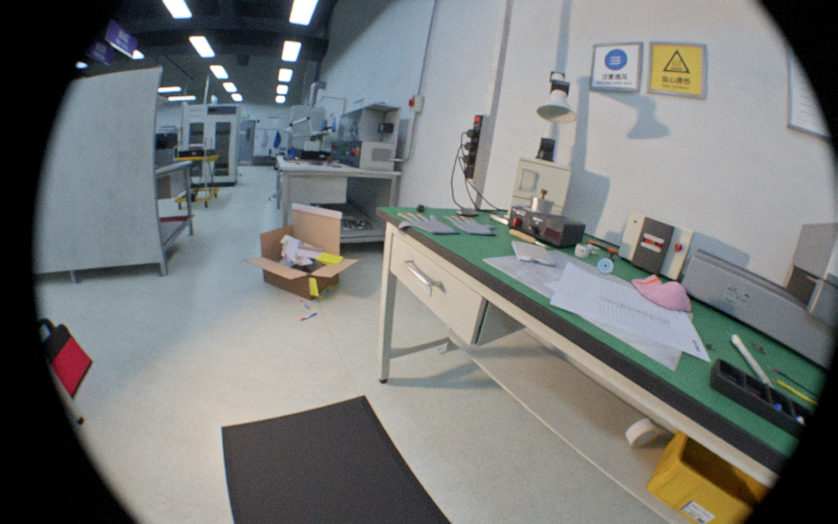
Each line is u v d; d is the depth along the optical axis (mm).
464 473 726
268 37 4687
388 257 878
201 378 806
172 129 5192
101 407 415
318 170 1888
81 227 827
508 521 557
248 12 4614
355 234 2304
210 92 7966
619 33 744
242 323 1216
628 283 513
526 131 1237
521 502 621
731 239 560
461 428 913
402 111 2278
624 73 778
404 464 731
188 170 1926
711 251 623
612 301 410
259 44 4646
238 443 619
